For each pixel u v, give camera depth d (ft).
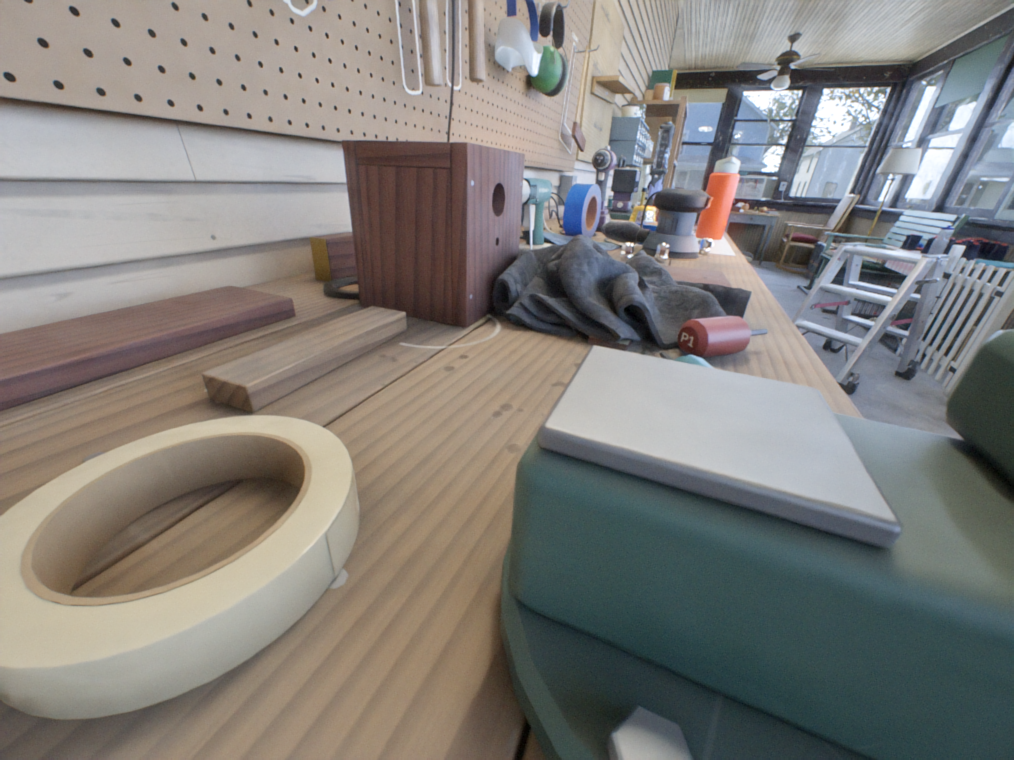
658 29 9.544
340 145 1.895
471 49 2.271
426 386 0.903
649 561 0.289
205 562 0.480
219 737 0.334
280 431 0.590
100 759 0.319
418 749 0.333
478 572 0.485
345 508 0.474
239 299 1.218
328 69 1.631
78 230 1.131
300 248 1.817
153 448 0.542
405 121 2.112
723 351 1.092
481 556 0.506
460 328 1.259
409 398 0.851
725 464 0.275
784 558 0.251
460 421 0.781
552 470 0.305
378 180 1.181
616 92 6.155
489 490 0.613
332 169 1.866
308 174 1.752
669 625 0.306
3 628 0.328
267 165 1.581
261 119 1.429
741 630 0.281
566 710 0.314
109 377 0.871
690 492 0.282
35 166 1.026
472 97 2.649
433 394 0.871
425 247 1.206
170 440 0.559
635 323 1.177
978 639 0.220
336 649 0.400
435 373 0.964
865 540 0.243
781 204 19.859
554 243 3.017
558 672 0.338
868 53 15.826
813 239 17.877
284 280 1.682
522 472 0.317
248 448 0.588
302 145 1.713
